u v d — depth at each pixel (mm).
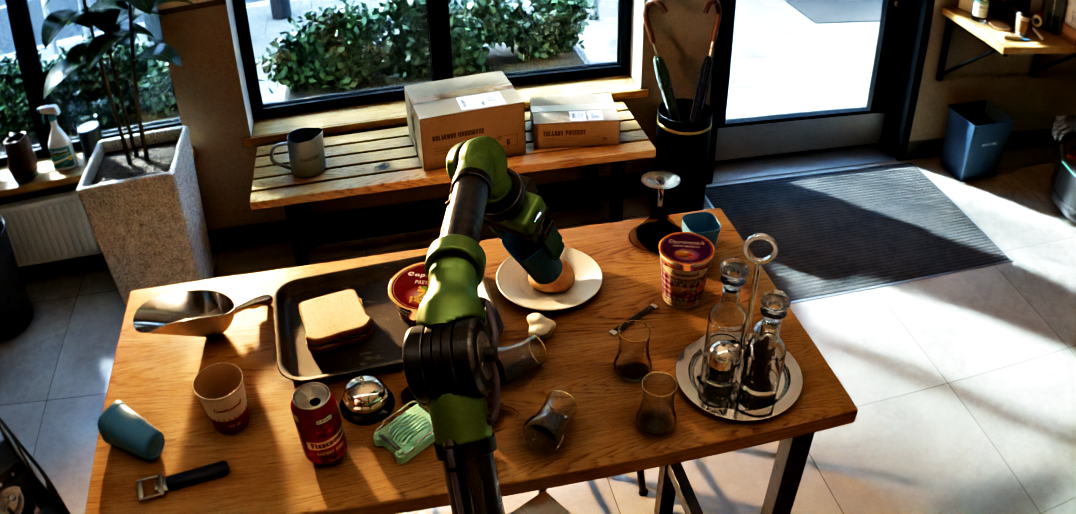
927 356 2741
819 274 3119
